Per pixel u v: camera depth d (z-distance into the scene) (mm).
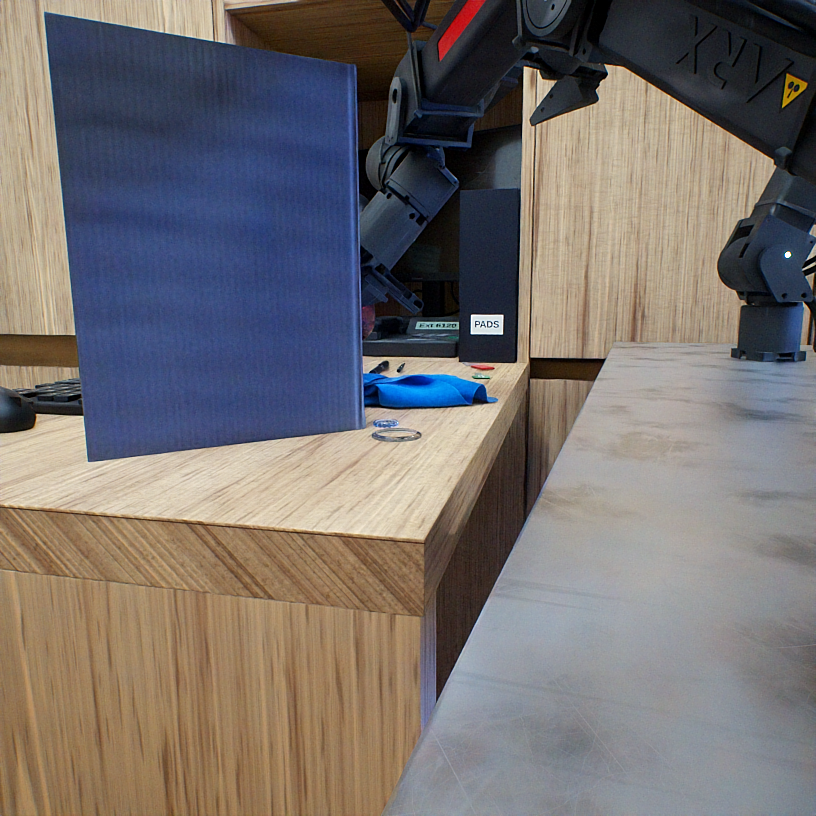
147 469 441
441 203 639
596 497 257
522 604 171
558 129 968
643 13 326
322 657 340
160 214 458
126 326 458
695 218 945
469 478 455
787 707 129
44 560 372
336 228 521
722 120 289
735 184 926
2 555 379
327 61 498
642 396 491
